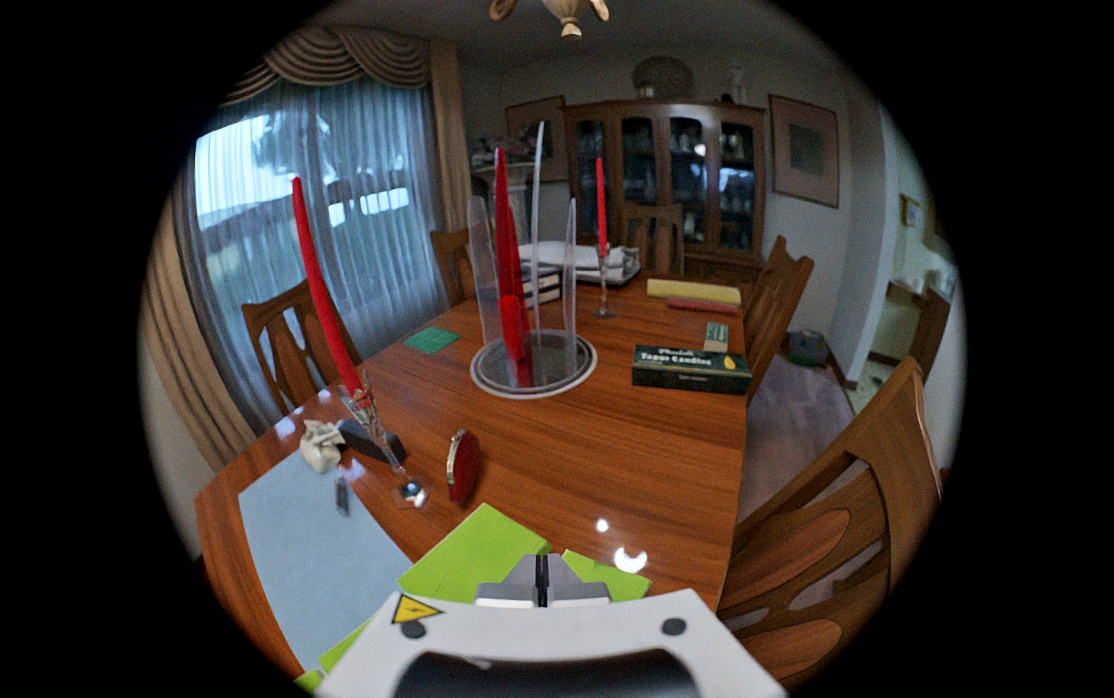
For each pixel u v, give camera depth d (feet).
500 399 2.238
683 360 2.158
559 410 2.092
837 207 4.714
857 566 1.885
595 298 3.795
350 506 1.402
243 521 1.095
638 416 1.970
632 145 6.685
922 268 3.567
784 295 1.984
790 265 2.037
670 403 2.043
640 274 4.574
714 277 6.319
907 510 0.323
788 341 7.118
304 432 1.940
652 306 3.484
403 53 3.393
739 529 1.398
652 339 2.822
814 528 0.776
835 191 4.553
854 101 2.544
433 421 2.059
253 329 2.339
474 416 2.089
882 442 0.580
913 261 3.742
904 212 3.355
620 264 3.841
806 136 4.284
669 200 6.033
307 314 2.976
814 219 5.317
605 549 1.212
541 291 3.646
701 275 6.445
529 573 0.292
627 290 3.982
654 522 1.300
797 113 4.058
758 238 5.481
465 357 2.797
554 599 0.217
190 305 1.790
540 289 3.678
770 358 2.132
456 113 5.197
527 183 8.557
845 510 0.645
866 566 1.318
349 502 1.426
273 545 1.035
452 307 4.069
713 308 3.193
